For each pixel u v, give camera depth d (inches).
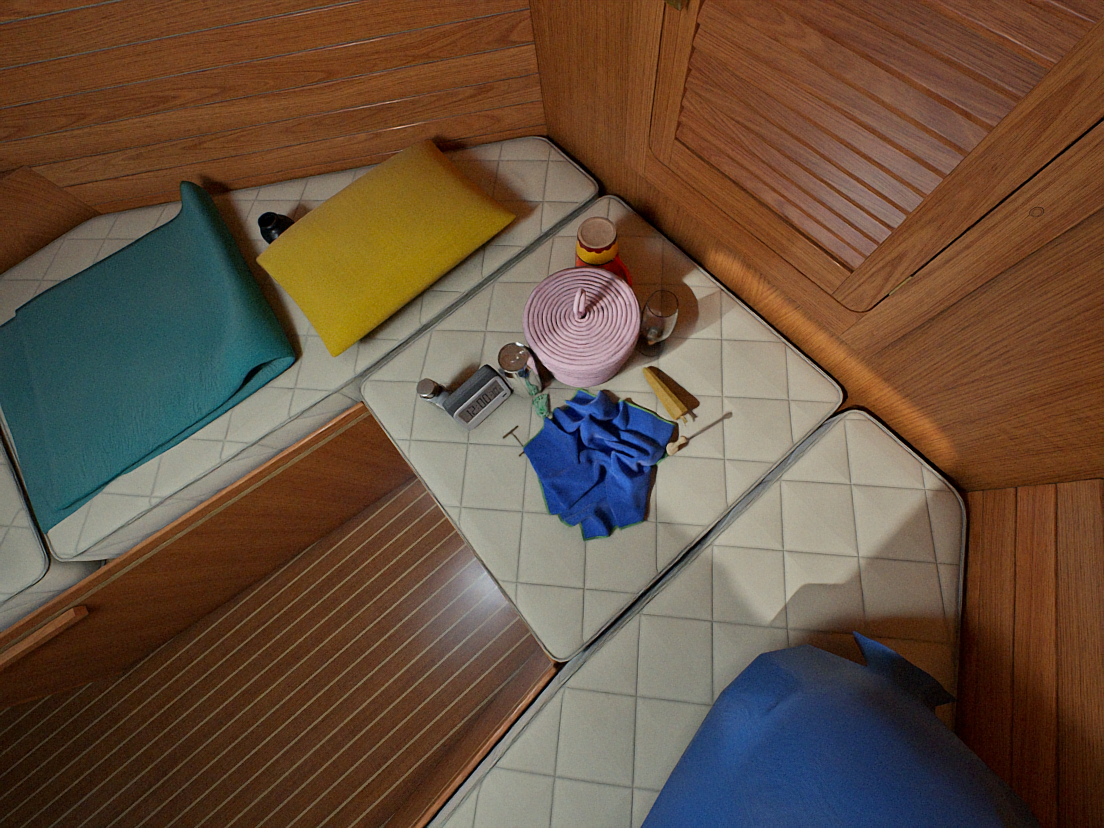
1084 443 19.59
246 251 36.53
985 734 22.15
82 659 41.89
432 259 31.22
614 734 24.33
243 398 32.34
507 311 33.00
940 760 15.68
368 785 45.16
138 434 31.60
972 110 14.72
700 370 30.28
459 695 46.95
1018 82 13.49
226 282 32.39
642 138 28.52
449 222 31.15
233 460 31.83
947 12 13.61
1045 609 20.90
